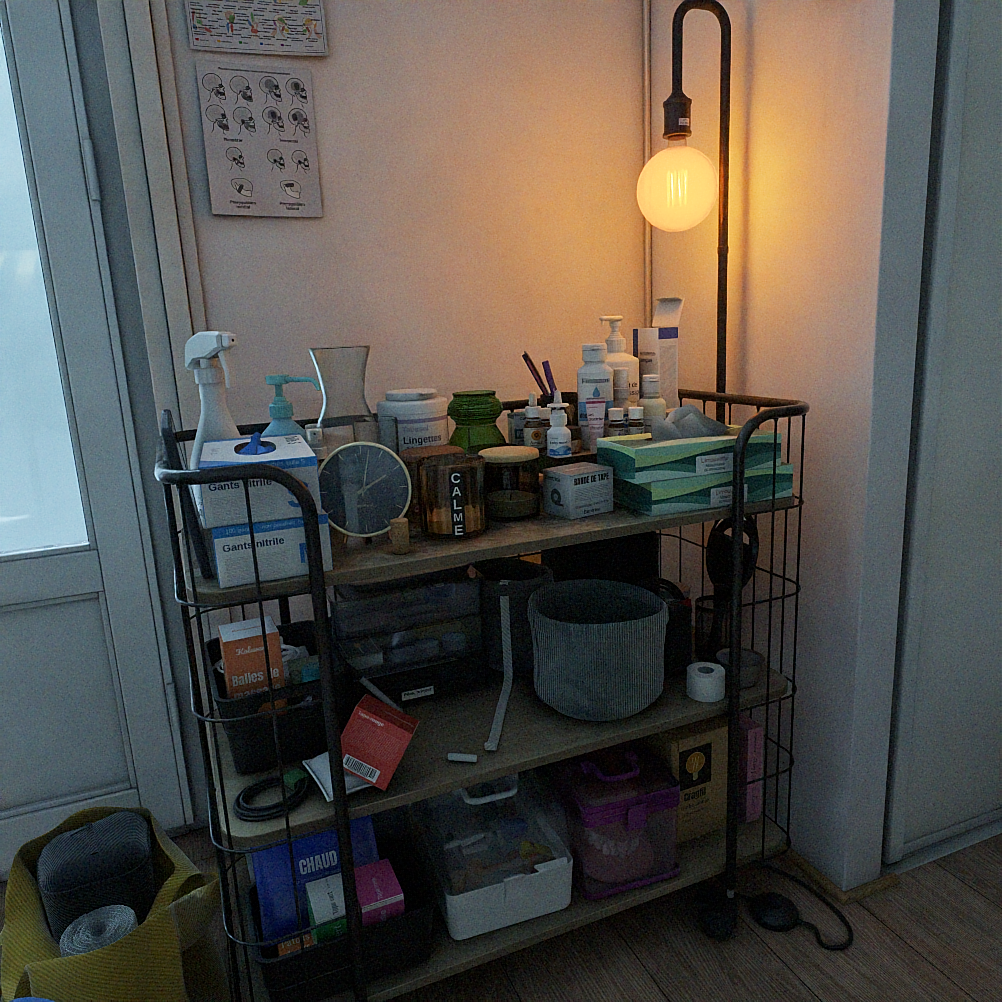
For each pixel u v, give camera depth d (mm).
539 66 1411
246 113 1246
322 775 967
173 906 945
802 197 1171
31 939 983
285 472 815
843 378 1142
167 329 1253
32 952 972
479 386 1483
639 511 1077
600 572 1306
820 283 1160
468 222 1416
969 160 1121
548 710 1145
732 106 1287
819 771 1294
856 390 1122
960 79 1072
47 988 843
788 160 1188
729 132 1243
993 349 1211
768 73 1203
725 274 1288
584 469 1069
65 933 881
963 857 1360
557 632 1081
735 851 1179
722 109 1234
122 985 854
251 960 1058
